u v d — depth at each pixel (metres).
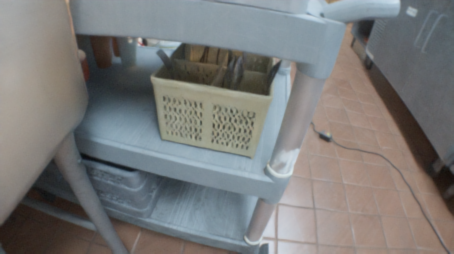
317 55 0.287
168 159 0.470
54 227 0.767
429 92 1.137
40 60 0.239
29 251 0.680
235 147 0.479
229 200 0.757
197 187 0.782
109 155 0.504
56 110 0.287
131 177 0.541
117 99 0.603
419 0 1.247
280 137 0.400
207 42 0.306
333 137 1.326
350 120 1.473
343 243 0.849
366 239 0.863
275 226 0.896
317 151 1.228
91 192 0.449
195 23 0.291
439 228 0.902
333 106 1.575
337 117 1.481
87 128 0.512
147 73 0.715
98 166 0.545
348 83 1.877
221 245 0.674
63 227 0.774
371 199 1.017
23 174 0.238
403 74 1.411
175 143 0.506
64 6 0.258
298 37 0.278
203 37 0.302
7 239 0.695
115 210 0.679
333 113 1.509
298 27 0.270
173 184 0.781
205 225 0.684
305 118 0.356
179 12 0.285
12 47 0.197
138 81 0.677
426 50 1.176
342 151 1.246
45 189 0.734
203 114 0.437
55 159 0.357
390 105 1.707
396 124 1.514
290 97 0.354
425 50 1.185
